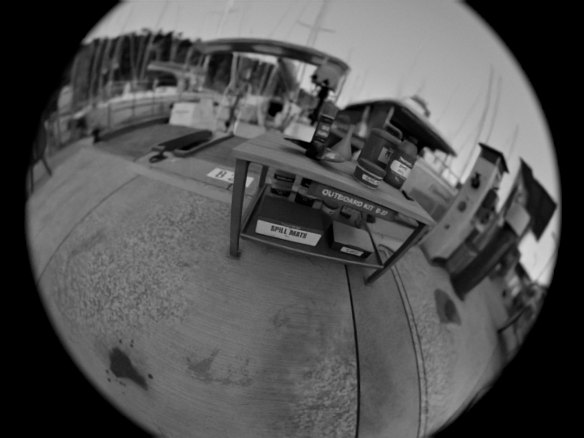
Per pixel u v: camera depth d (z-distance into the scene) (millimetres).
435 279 784
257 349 328
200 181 937
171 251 486
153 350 182
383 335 426
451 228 830
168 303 332
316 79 1781
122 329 162
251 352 314
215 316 372
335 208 782
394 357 332
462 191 763
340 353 359
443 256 927
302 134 2408
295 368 298
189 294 393
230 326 364
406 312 531
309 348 366
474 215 653
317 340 395
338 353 359
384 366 303
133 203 560
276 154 384
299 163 376
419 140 3804
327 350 366
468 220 682
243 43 1774
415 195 1990
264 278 553
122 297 241
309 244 584
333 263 716
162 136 1460
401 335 422
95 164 586
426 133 2976
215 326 345
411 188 1940
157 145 1097
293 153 440
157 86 3788
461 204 749
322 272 654
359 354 356
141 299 285
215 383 192
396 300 592
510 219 315
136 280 321
